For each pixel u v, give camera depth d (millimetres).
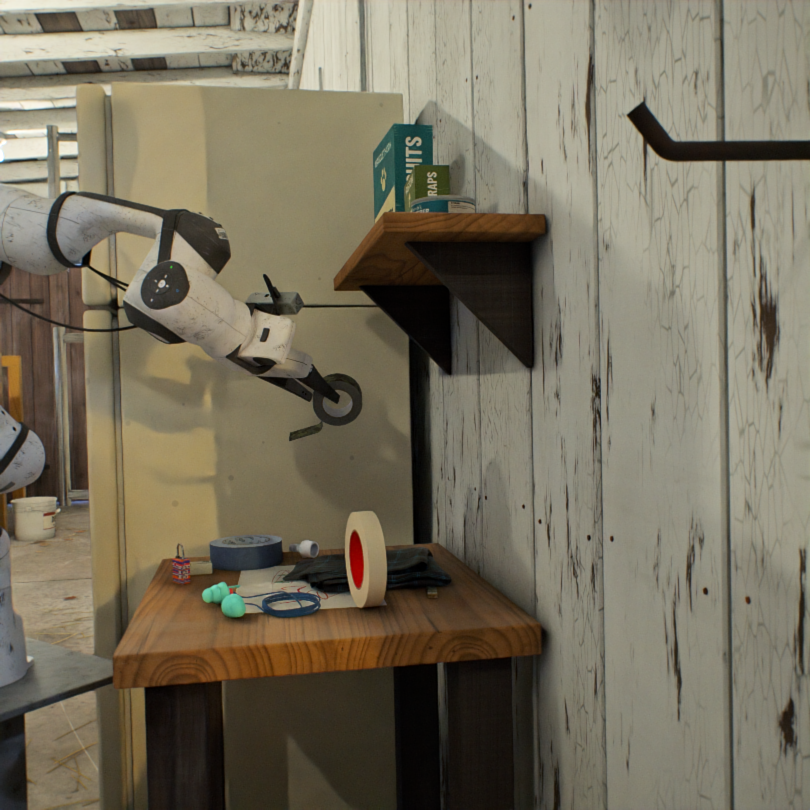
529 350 1078
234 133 1617
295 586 1273
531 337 1078
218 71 5395
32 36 4626
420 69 1710
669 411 740
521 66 1099
